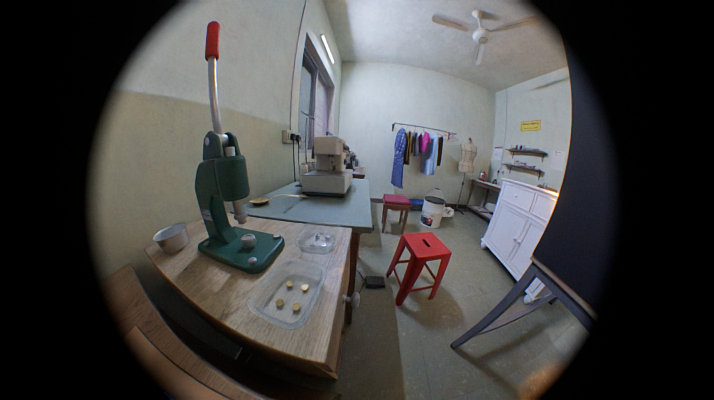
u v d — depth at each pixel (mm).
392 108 2112
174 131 172
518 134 1366
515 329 357
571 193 109
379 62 1781
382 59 1681
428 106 2013
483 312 571
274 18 295
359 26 966
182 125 191
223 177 135
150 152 120
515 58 606
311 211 419
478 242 1393
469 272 959
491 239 1124
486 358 294
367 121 2242
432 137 1921
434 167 1926
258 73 405
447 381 264
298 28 498
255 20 222
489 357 291
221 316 87
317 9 558
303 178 539
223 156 132
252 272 156
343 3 603
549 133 774
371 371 381
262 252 188
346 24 932
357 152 2462
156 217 153
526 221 678
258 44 318
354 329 610
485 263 1026
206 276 128
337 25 945
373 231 1711
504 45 536
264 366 328
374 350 488
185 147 220
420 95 1954
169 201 192
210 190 150
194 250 166
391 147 2373
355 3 604
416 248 705
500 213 1041
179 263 126
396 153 2147
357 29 1022
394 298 818
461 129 2072
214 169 138
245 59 304
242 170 154
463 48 938
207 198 156
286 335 93
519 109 1194
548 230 174
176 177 208
